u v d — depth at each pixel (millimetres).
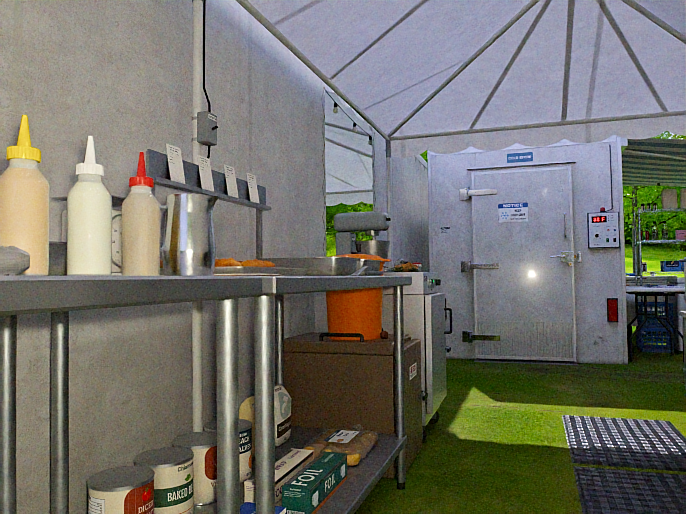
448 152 4807
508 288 5742
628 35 3596
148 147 2034
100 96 1810
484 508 2118
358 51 3316
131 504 1327
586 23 3545
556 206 5618
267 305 1162
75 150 1702
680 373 4910
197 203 1014
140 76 1998
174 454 1564
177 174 1830
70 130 1682
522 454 2757
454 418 3470
